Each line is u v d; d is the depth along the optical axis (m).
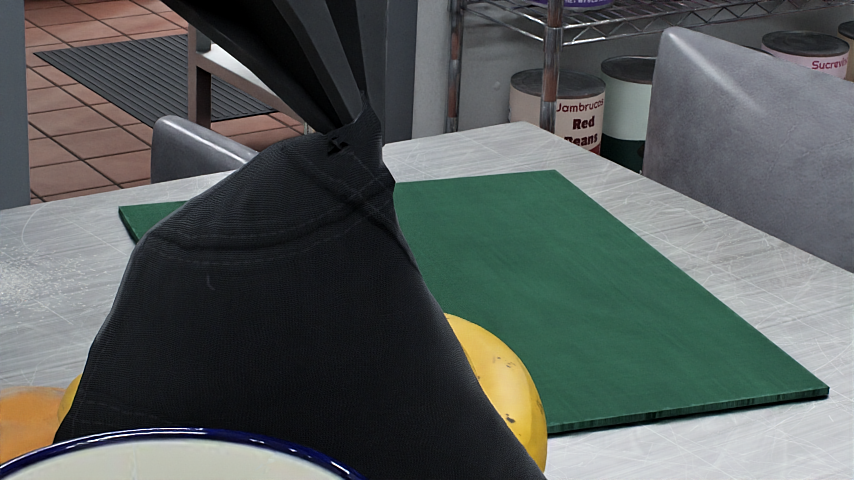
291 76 0.513
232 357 0.509
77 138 3.845
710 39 2.048
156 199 1.005
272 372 0.511
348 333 0.510
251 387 0.513
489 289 0.902
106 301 0.876
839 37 3.480
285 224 0.500
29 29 4.592
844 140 1.840
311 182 0.499
